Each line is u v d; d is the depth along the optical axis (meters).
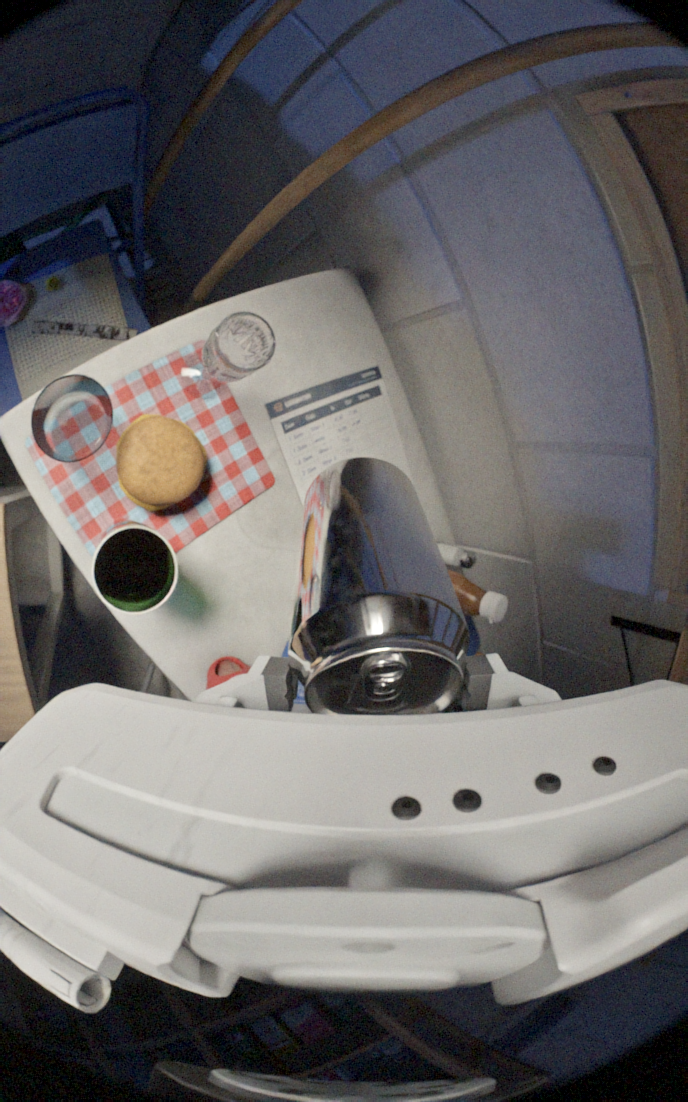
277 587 0.507
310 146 0.384
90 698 0.088
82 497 0.343
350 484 0.170
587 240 0.258
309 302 0.466
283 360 0.461
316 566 0.134
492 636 0.854
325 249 0.536
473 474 0.620
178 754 0.071
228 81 0.323
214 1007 0.590
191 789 0.061
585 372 0.366
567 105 0.143
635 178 0.154
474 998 0.497
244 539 0.469
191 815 0.056
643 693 0.075
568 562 0.556
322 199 0.456
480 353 0.468
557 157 0.206
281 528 0.498
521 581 0.673
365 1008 0.444
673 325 0.230
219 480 0.436
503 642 0.832
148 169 0.662
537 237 0.299
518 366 0.436
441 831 0.051
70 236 0.435
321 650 0.110
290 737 0.080
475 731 0.077
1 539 0.304
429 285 0.452
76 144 0.214
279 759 0.072
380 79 0.232
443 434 0.619
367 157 0.352
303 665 0.116
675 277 0.196
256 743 0.077
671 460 0.330
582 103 0.123
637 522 0.414
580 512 0.488
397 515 0.148
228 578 0.463
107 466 0.355
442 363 0.529
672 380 0.279
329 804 0.059
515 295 0.372
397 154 0.327
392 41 0.166
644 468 0.368
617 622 0.517
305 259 0.577
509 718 0.080
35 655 0.487
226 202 0.599
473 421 0.553
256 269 0.688
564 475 0.478
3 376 0.437
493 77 0.116
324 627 0.111
